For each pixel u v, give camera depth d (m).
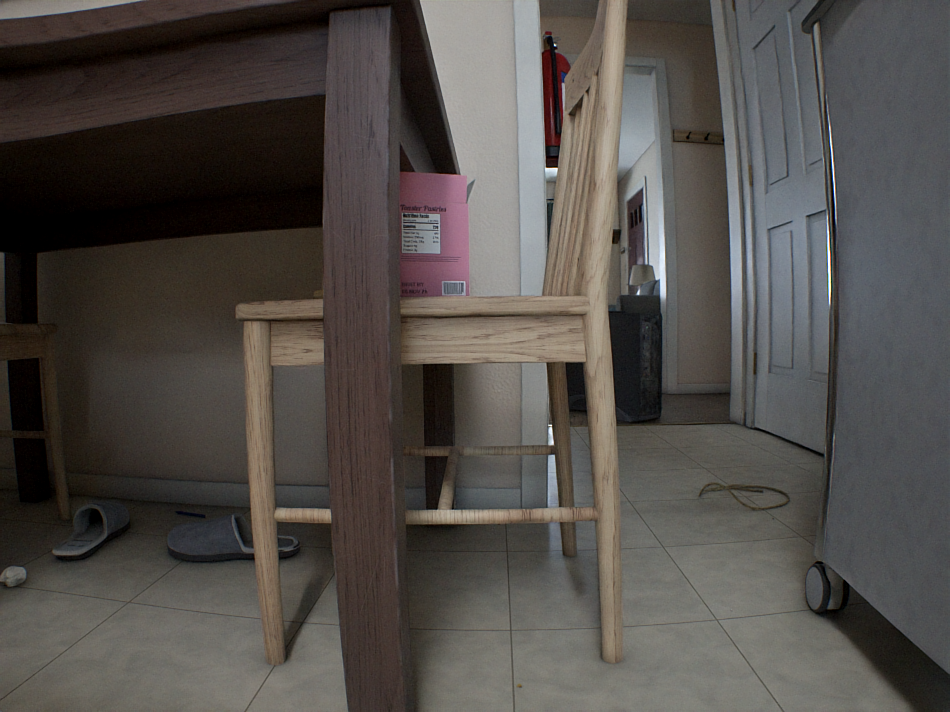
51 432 1.149
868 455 0.630
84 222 1.233
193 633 0.742
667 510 1.300
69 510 1.180
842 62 0.637
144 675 0.624
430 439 1.214
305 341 0.664
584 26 3.392
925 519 0.503
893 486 0.568
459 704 0.612
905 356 0.550
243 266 1.314
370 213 0.491
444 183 0.804
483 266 1.292
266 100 0.507
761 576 0.904
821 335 1.733
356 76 0.482
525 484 1.312
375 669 0.522
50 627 0.710
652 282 5.267
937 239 0.484
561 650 0.727
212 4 0.462
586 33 3.395
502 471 1.324
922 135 0.494
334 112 0.485
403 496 0.558
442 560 1.051
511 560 1.047
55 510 1.231
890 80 0.539
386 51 0.479
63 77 0.512
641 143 6.106
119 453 1.365
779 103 1.889
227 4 0.461
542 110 1.257
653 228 6.237
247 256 1.312
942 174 0.469
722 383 3.527
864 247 0.633
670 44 3.375
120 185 1.020
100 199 1.109
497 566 1.020
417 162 0.821
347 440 0.506
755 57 2.045
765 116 2.017
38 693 0.566
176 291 1.326
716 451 1.893
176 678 0.627
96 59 0.509
